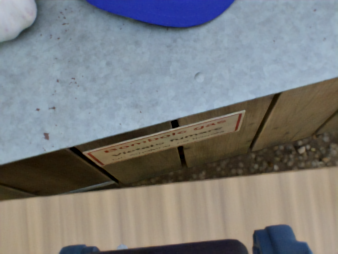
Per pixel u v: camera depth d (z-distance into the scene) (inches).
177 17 17.98
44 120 18.30
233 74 18.21
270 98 27.95
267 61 18.22
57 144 18.15
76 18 18.80
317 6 18.42
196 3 17.95
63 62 18.58
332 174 21.63
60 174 33.78
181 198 21.80
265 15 18.47
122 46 18.56
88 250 6.96
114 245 21.64
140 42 18.55
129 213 21.81
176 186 21.88
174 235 21.58
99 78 18.43
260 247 6.59
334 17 18.33
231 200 21.68
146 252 4.39
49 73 18.55
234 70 18.23
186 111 18.09
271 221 21.47
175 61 18.38
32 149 18.16
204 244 4.40
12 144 18.23
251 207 21.60
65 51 18.64
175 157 38.34
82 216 21.89
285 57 18.20
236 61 18.27
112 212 21.85
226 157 44.62
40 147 18.16
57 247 21.75
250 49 18.31
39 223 21.94
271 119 33.54
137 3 17.86
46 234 21.85
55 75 18.52
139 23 18.66
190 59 18.36
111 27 18.69
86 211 21.91
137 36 18.59
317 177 21.65
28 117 18.34
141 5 17.86
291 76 18.09
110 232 21.73
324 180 21.61
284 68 18.15
